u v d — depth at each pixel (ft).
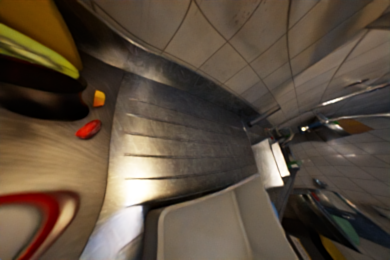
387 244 5.201
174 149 1.114
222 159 1.518
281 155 4.496
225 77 1.615
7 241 0.262
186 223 0.794
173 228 0.717
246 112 2.580
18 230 0.267
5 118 0.555
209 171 1.272
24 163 0.516
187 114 1.470
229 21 0.922
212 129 1.675
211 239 0.853
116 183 0.647
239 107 2.334
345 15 1.208
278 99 2.409
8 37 0.604
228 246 0.928
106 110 0.798
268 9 0.931
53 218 0.283
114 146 0.747
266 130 3.398
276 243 0.957
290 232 5.456
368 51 1.739
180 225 0.758
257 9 0.907
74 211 0.407
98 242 0.528
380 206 5.193
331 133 4.168
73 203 0.385
